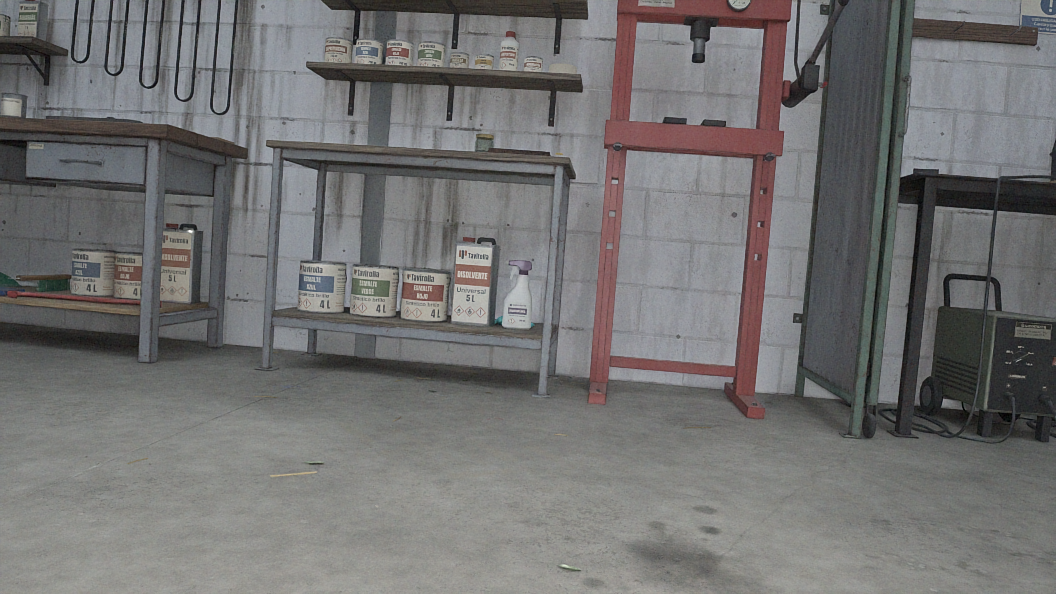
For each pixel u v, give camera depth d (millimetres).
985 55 2864
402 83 3100
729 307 3018
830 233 2746
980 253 2909
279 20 3139
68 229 3290
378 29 3083
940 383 2723
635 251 3043
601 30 3008
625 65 2678
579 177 3049
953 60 2881
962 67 2876
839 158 2680
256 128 3174
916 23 2865
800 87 2502
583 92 3029
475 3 2906
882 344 2261
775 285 2995
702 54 2663
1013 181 2252
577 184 3055
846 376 2425
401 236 3136
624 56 2677
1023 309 2903
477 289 2717
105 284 3029
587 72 3024
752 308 2680
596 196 3046
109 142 2611
